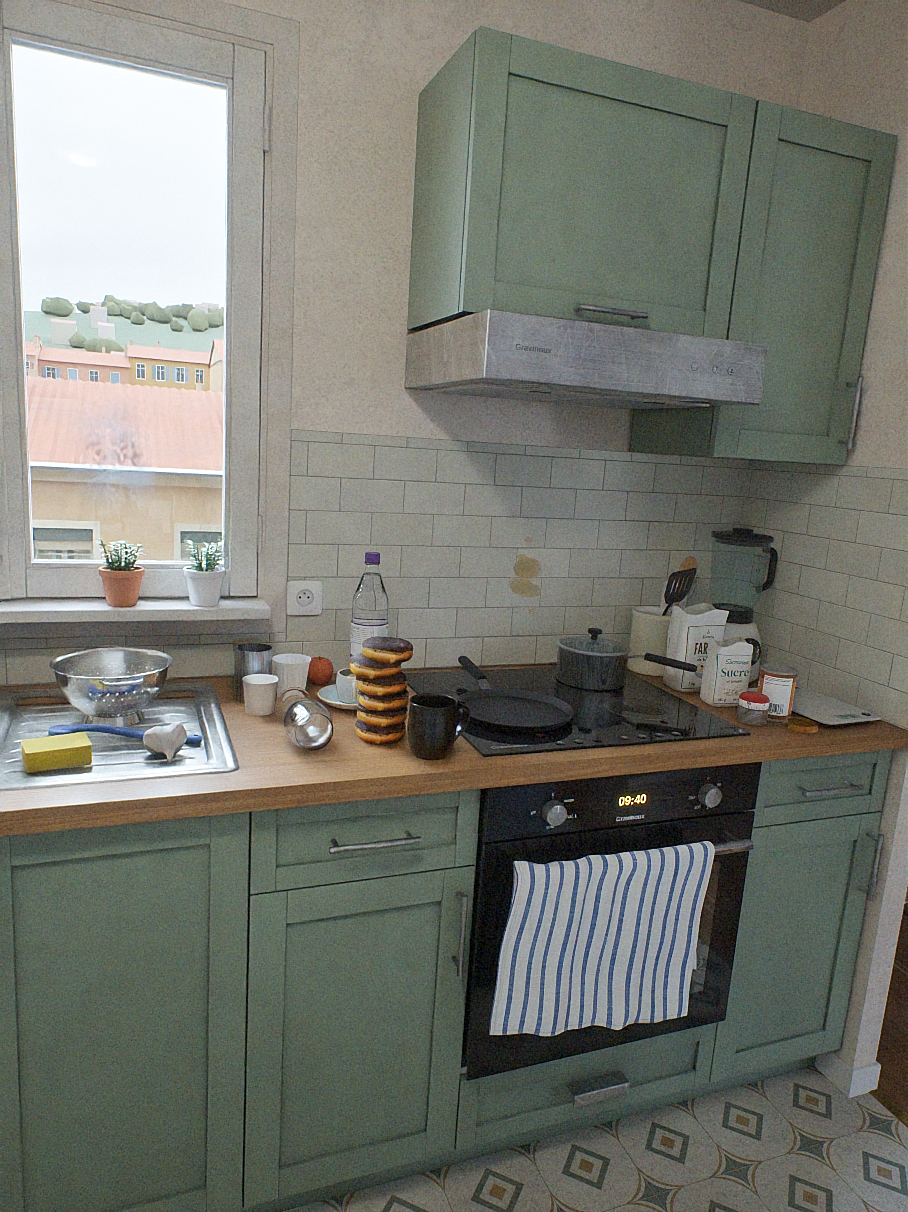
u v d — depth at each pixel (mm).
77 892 1247
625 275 1631
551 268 1574
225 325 1697
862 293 1835
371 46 1688
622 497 2110
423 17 1712
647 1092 1756
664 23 1898
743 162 1664
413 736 1422
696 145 1629
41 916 1235
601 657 1878
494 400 1938
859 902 1873
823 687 1997
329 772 1352
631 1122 1826
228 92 1608
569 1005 1507
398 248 1789
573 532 2080
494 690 1795
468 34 1750
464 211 1505
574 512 2071
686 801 1598
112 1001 1302
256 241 1674
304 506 1825
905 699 1786
